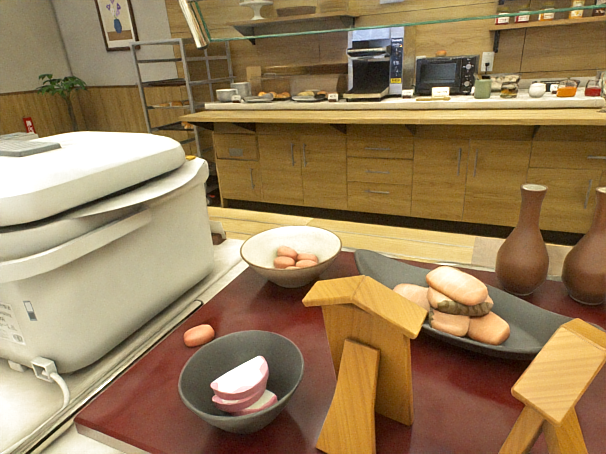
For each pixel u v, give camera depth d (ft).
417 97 8.832
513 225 8.342
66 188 1.450
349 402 0.992
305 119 8.127
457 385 1.213
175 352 1.419
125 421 1.161
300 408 1.165
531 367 0.699
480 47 9.185
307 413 1.148
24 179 1.376
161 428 1.131
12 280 1.331
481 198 8.393
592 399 1.145
